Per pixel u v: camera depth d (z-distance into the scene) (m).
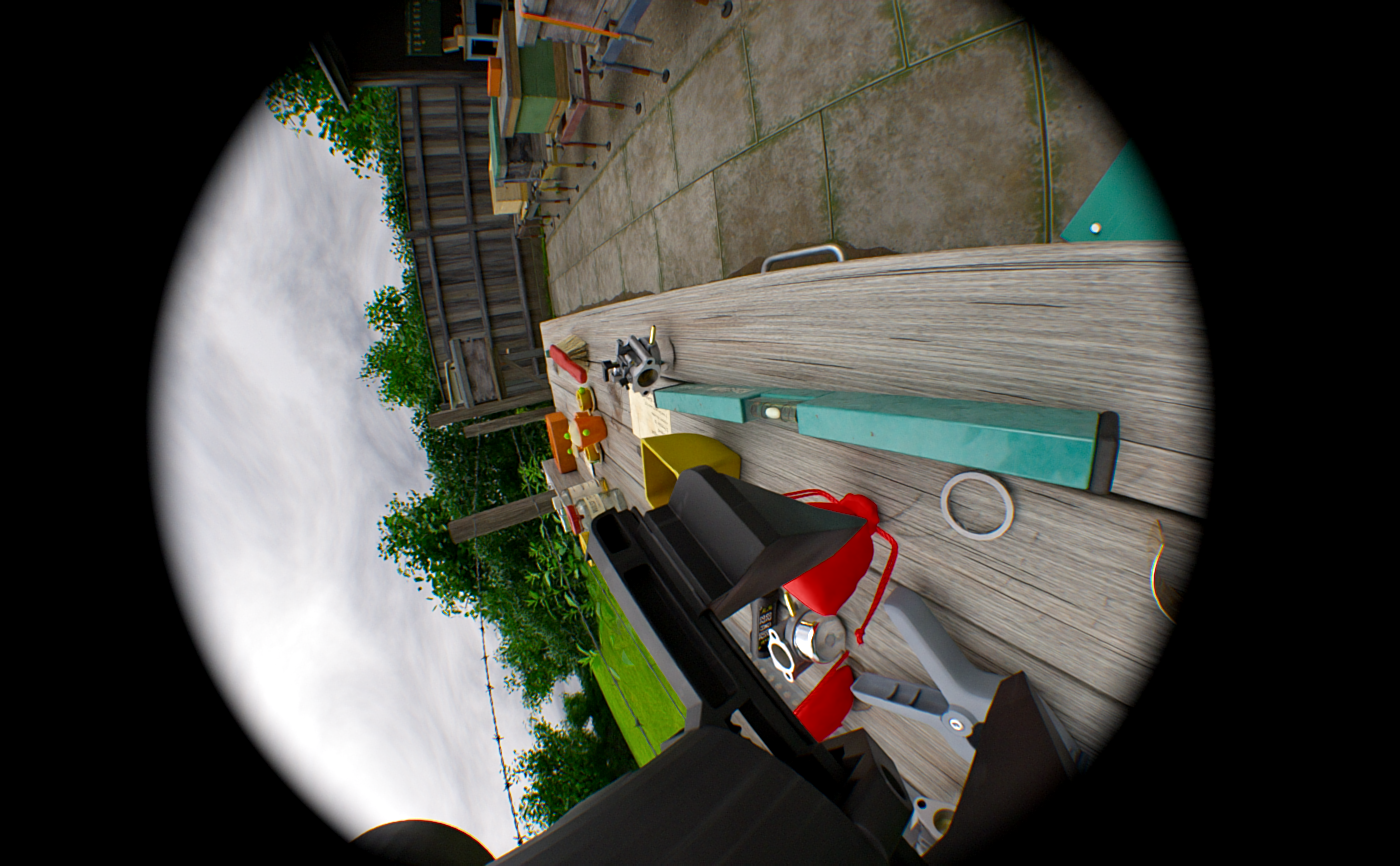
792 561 0.097
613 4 0.948
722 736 0.053
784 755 0.063
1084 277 0.108
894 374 0.210
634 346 0.440
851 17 0.678
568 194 3.153
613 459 0.838
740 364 0.346
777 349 0.297
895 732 0.257
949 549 0.197
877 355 0.217
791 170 1.057
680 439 0.386
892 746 0.261
